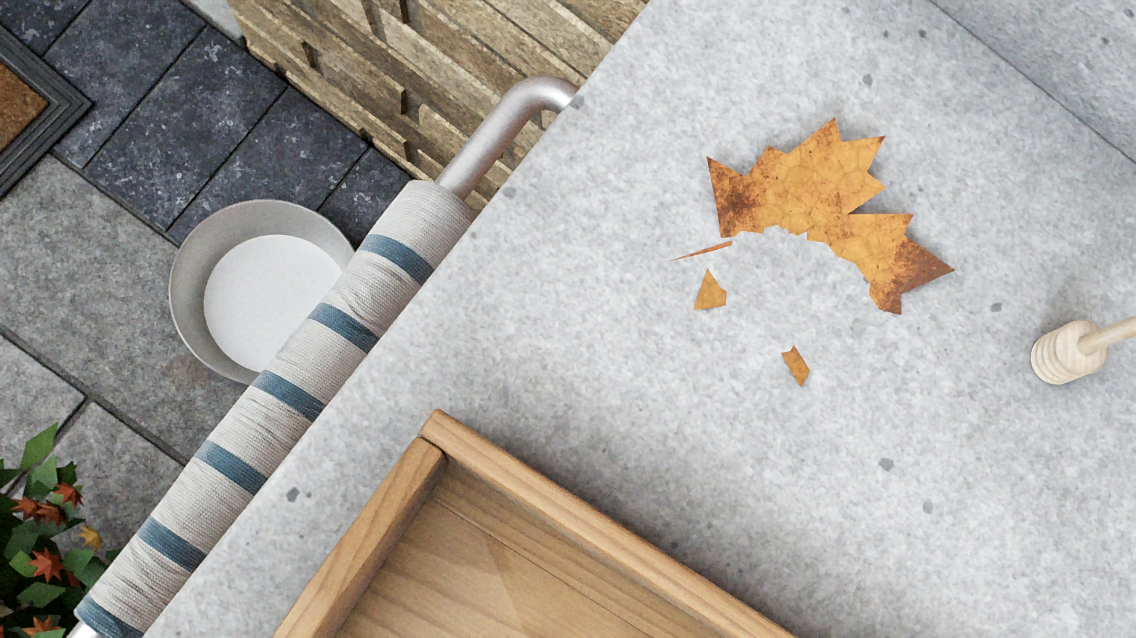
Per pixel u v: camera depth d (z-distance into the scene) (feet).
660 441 1.543
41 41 4.405
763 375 1.566
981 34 1.612
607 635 1.490
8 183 4.341
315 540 1.482
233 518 1.854
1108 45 1.479
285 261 4.447
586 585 1.491
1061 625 1.596
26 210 4.363
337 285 1.871
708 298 1.559
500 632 1.474
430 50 3.282
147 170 4.424
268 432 1.832
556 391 1.531
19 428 4.315
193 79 4.465
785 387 1.568
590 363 1.538
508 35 2.861
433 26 3.117
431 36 3.182
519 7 2.680
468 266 1.526
